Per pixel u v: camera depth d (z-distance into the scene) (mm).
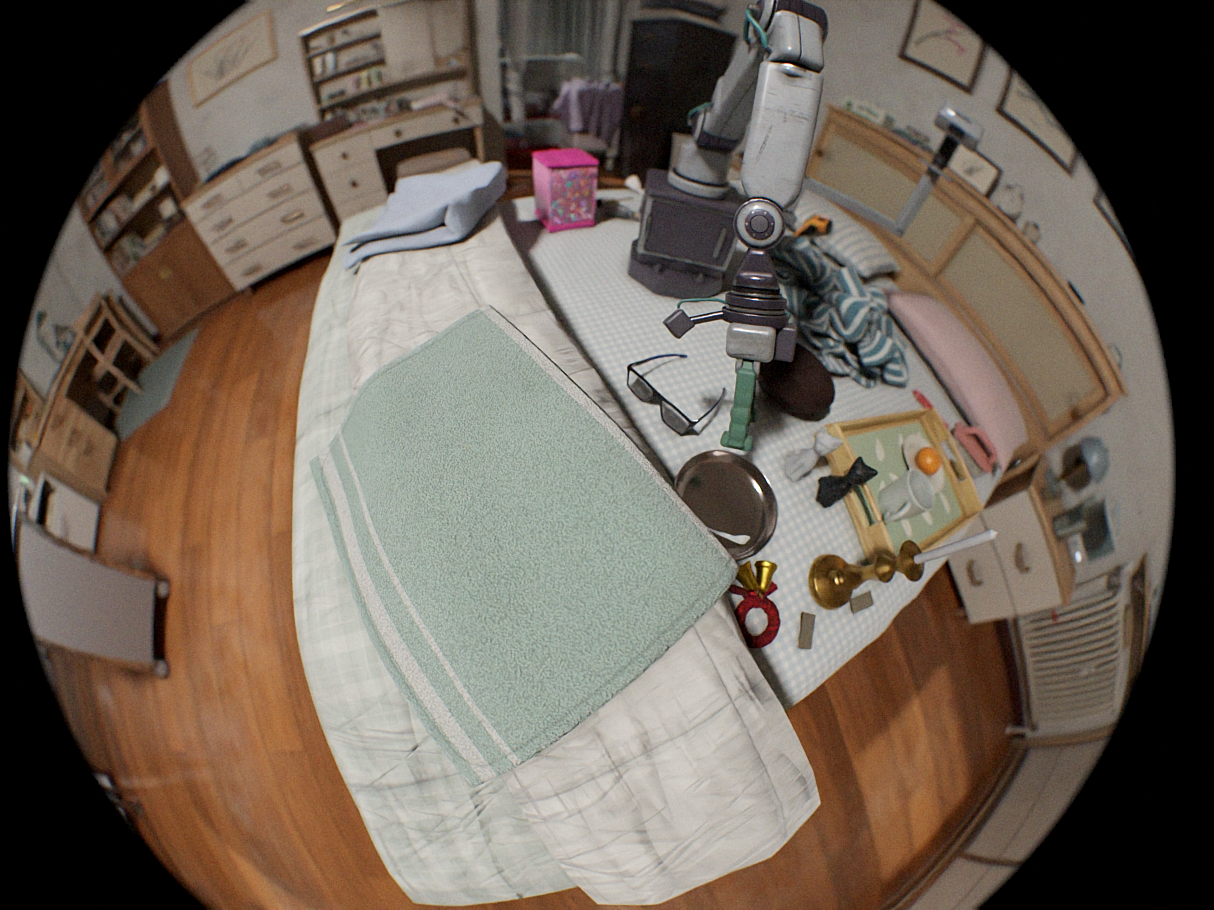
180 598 707
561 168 609
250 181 864
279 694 668
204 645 664
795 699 367
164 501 851
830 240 808
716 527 453
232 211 924
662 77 1204
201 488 908
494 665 248
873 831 536
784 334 285
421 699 252
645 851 185
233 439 1017
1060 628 448
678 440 511
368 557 303
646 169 1824
